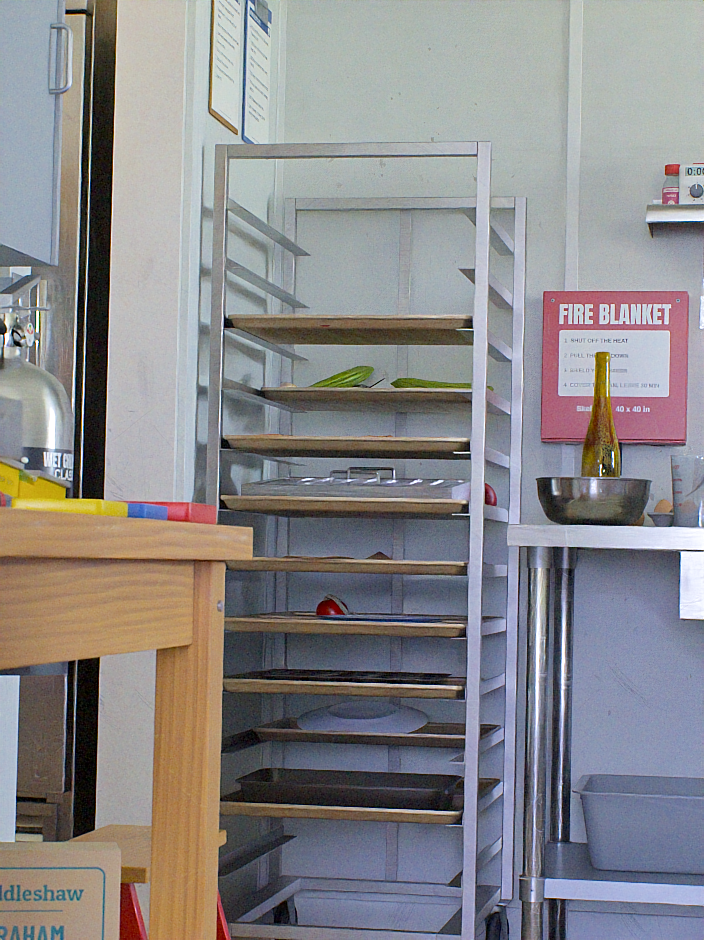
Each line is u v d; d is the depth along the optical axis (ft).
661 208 14.943
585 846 15.229
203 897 7.778
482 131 15.972
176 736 7.816
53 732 13.956
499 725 15.435
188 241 13.662
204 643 7.812
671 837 13.932
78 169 14.078
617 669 15.646
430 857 15.826
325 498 13.611
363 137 16.125
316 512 14.042
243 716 15.482
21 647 6.015
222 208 13.866
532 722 13.658
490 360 15.894
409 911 15.797
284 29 16.252
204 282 14.229
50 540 5.792
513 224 15.905
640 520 14.878
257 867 15.984
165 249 13.631
